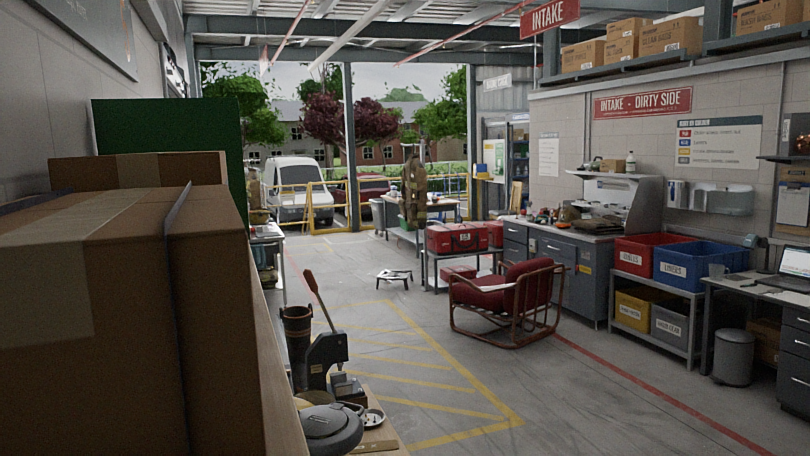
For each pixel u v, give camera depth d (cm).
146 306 27.8
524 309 457.3
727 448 304.4
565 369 414.8
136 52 168.0
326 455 108.5
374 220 1041.0
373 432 172.5
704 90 442.7
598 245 476.8
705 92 442.0
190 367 29.1
